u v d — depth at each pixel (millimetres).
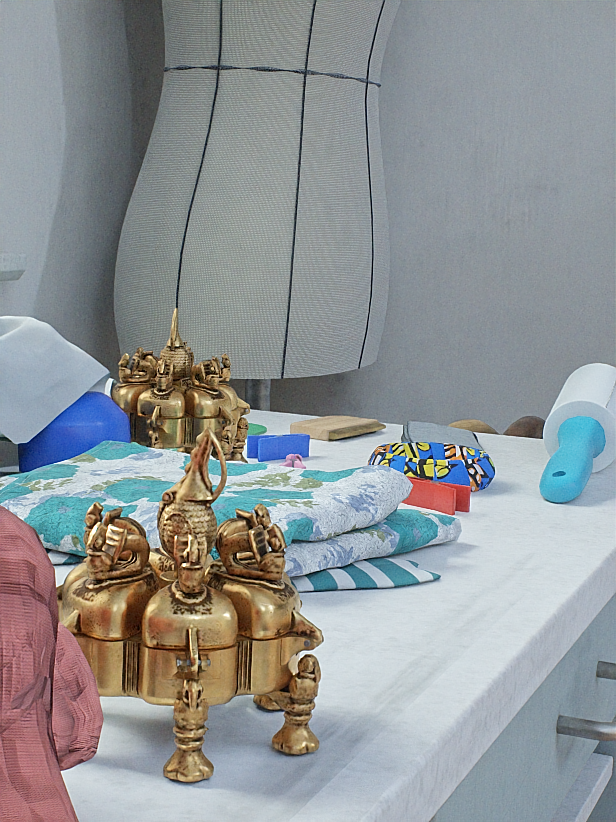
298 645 517
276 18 1350
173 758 495
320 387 1729
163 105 1411
